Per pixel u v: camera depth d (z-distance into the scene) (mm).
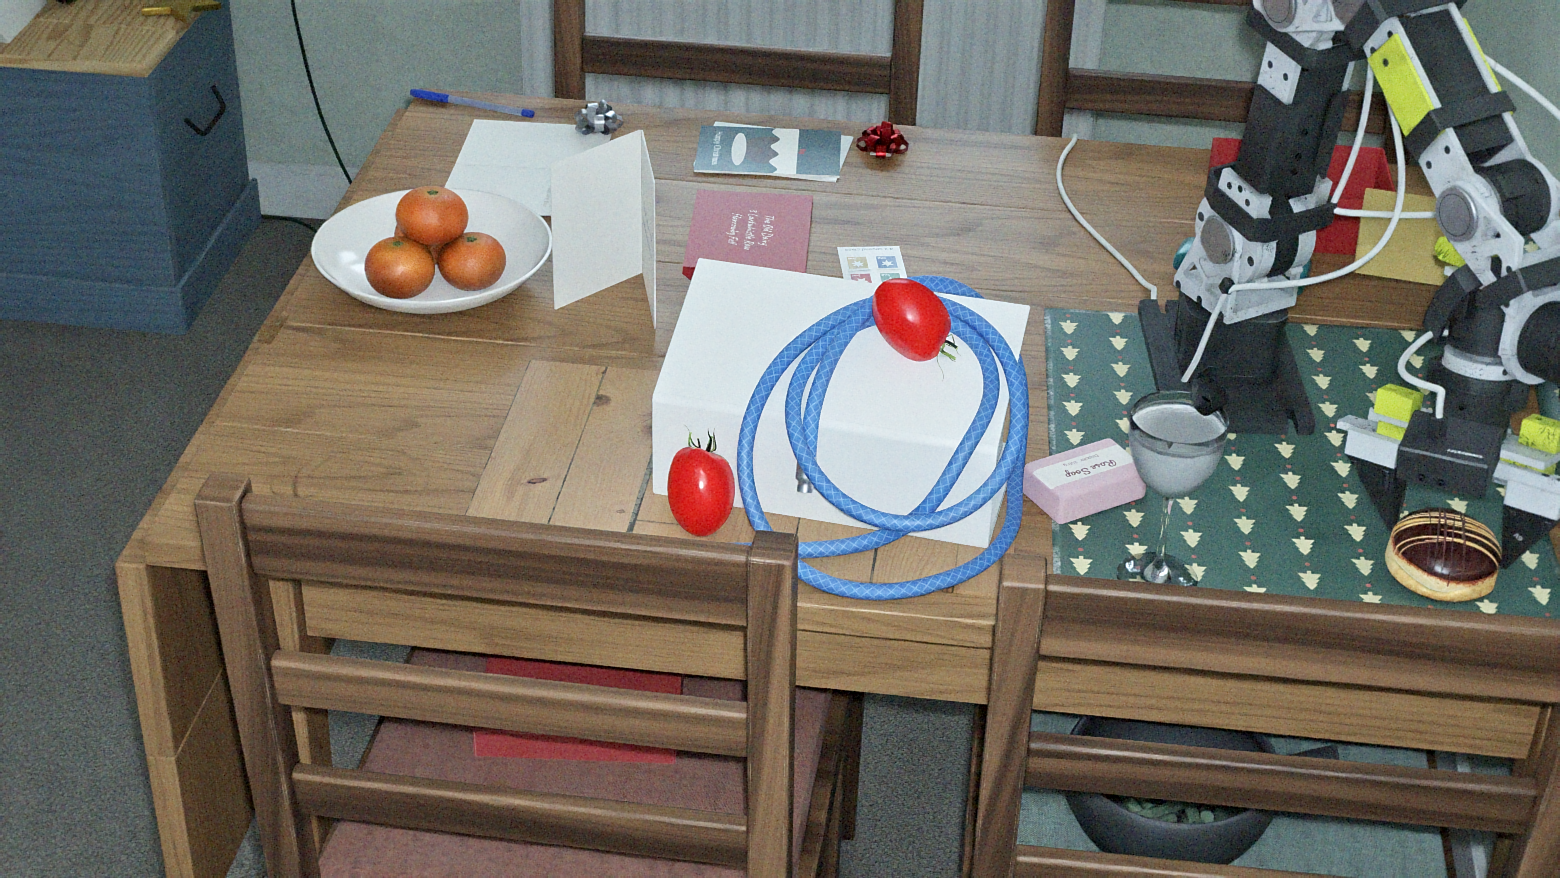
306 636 1923
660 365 2052
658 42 2603
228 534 1584
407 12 3630
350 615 1896
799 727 2069
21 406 3347
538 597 1590
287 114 3757
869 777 2725
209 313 3579
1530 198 1691
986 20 3408
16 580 3002
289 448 1928
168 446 3270
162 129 3378
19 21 3358
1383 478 1825
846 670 1860
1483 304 1719
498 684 1657
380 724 2105
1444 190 1700
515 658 2093
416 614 1886
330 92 3725
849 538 1803
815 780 2056
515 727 1678
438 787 1742
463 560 1578
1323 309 2163
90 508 3140
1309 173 1919
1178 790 1628
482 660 2137
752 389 1826
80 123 3353
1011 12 3399
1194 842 1845
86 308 3517
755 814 1685
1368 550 1843
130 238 3450
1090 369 2063
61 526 3104
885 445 1798
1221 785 1619
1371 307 2168
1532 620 1501
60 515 3125
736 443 1832
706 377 1836
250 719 1701
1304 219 1929
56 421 3316
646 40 2604
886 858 2612
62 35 3342
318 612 1899
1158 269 2219
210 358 3469
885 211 2305
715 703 1645
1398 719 1815
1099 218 2303
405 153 2387
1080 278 2201
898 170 2381
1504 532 1773
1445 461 1692
